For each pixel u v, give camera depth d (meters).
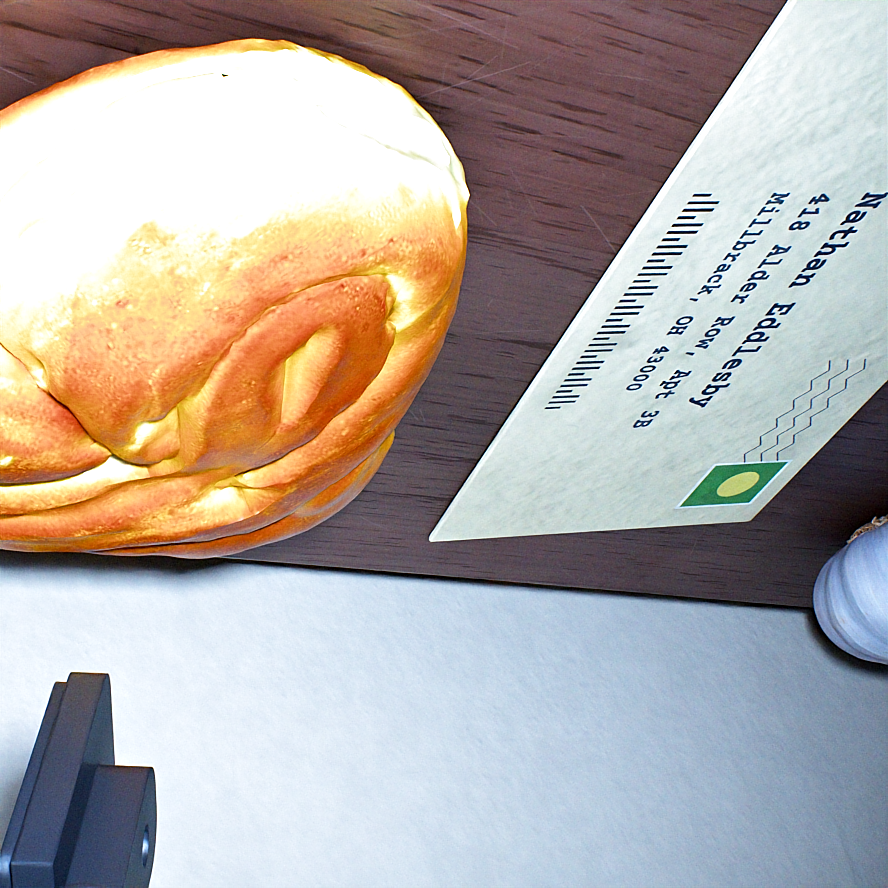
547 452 0.486
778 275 0.429
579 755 0.607
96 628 0.531
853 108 0.376
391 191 0.313
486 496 0.503
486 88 0.349
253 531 0.399
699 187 0.390
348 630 0.582
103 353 0.315
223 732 0.536
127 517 0.375
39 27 0.311
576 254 0.407
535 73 0.348
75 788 0.227
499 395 0.458
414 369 0.355
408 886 0.543
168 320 0.310
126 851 0.228
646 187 0.390
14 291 0.317
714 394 0.476
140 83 0.306
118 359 0.316
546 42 0.341
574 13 0.336
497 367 0.445
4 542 0.383
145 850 0.243
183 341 0.314
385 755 0.563
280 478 0.374
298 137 0.305
